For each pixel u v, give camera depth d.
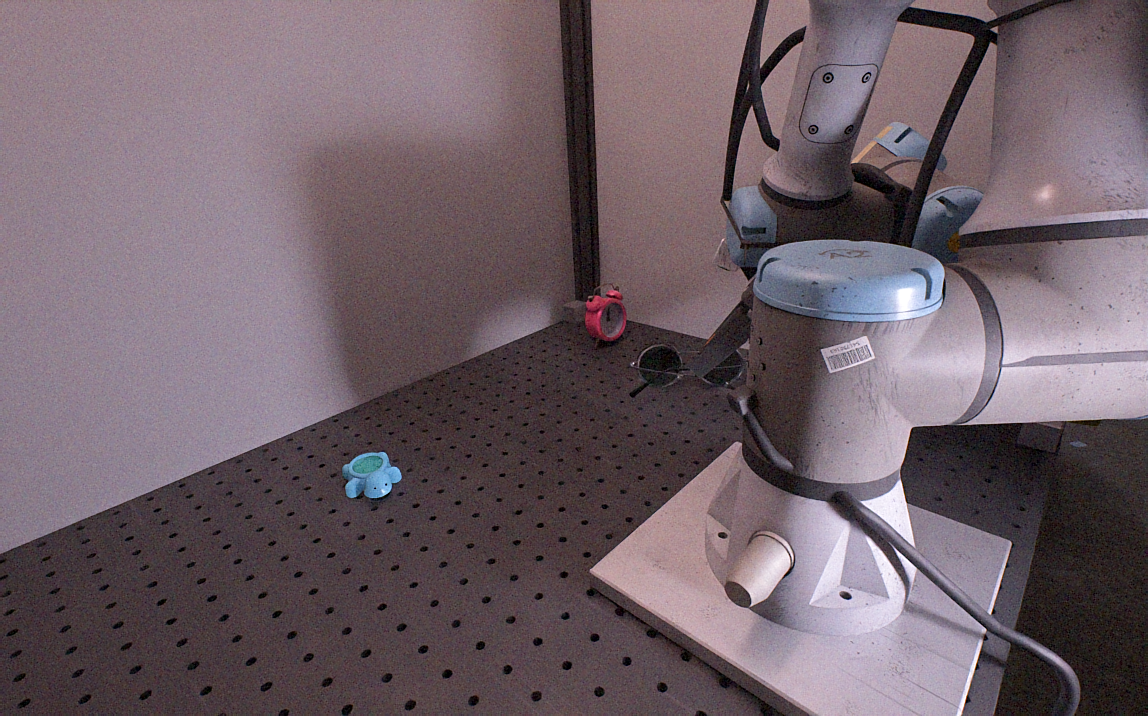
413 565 0.409
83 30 0.406
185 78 0.456
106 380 0.467
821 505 0.305
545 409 0.613
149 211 0.460
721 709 0.300
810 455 0.297
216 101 0.475
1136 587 1.286
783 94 0.595
